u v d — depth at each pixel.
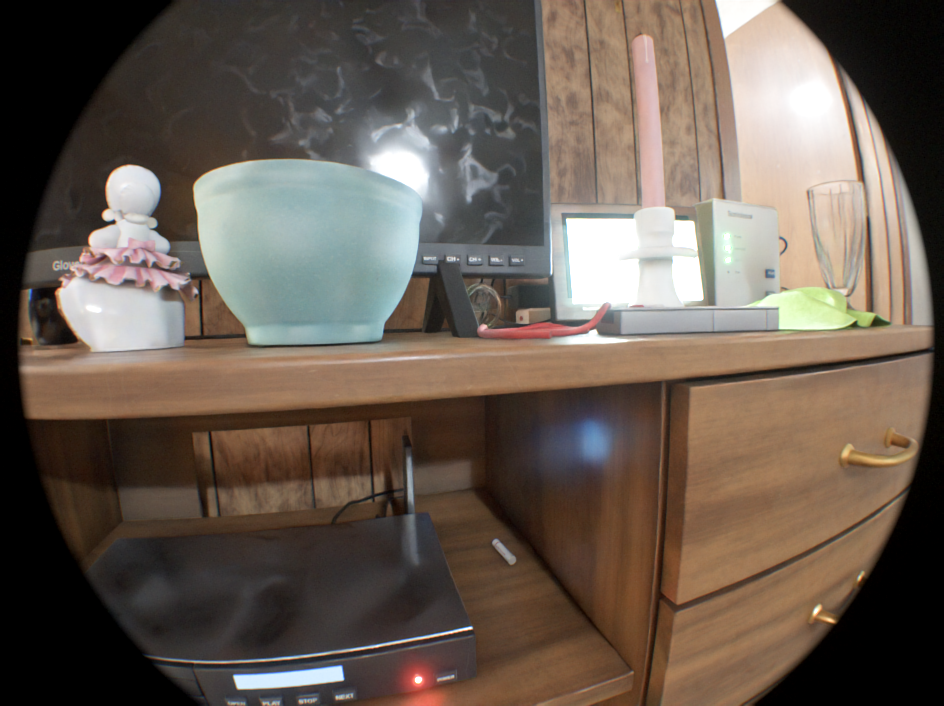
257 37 0.347
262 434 0.610
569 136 0.734
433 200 0.404
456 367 0.199
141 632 0.241
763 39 1.495
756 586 0.268
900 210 1.098
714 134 0.834
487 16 0.410
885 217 1.156
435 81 0.398
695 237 0.520
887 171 1.111
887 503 0.337
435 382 0.197
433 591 0.325
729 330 0.310
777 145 1.538
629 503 0.291
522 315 0.625
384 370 0.190
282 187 0.212
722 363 0.248
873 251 1.220
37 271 0.300
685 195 0.815
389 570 0.355
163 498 0.523
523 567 0.431
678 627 0.247
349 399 0.186
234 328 0.592
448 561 0.447
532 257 0.437
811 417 0.274
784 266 1.569
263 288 0.227
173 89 0.329
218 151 0.345
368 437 0.656
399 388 0.192
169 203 0.336
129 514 0.508
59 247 0.307
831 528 0.294
